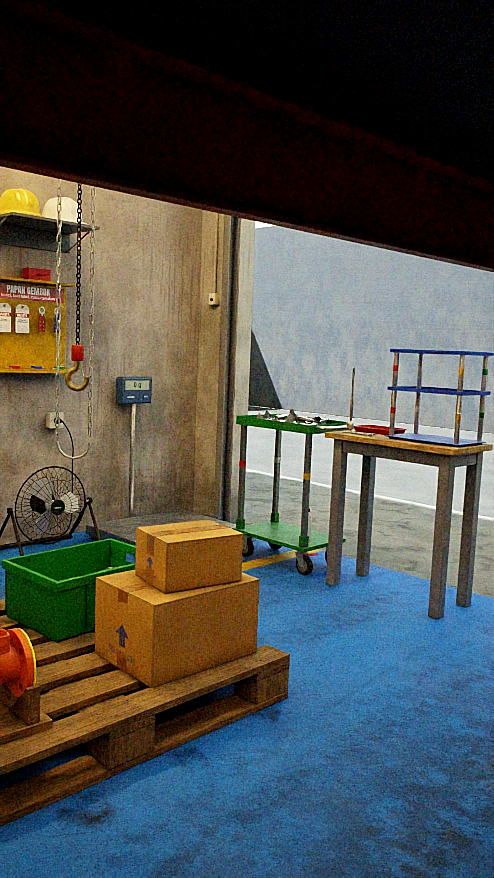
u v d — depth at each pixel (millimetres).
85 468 4227
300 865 1567
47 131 254
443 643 2818
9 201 3531
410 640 2834
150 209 4336
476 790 1866
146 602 2032
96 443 4260
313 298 13180
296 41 259
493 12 231
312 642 2776
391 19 239
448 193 436
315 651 2694
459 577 3244
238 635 2241
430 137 365
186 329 4632
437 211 430
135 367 4391
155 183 288
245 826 1688
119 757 1870
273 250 13796
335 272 12797
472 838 1678
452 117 334
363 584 3502
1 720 1790
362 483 3589
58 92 256
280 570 3673
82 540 4083
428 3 227
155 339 4471
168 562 2088
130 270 4287
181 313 4589
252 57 275
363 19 240
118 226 4196
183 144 296
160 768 1907
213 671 2160
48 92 253
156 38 261
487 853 1629
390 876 1545
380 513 5092
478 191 459
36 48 248
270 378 14041
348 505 5318
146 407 4483
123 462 4410
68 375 2486
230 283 4449
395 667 2583
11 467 3904
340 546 3457
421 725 2184
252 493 5620
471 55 265
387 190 394
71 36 255
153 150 286
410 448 3082
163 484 4646
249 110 318
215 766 1926
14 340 3820
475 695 2393
